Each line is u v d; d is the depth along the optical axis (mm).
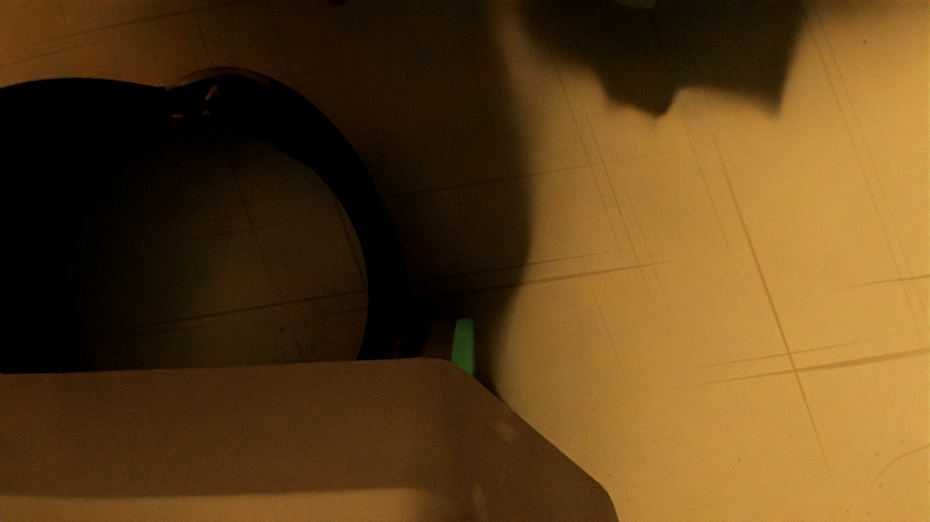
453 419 59
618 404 142
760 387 141
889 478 140
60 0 145
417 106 143
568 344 142
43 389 65
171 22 145
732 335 141
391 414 58
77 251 144
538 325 142
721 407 141
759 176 142
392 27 144
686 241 142
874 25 142
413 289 143
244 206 144
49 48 145
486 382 142
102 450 54
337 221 143
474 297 142
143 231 144
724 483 141
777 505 141
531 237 142
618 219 142
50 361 140
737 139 142
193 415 59
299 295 143
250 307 143
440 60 143
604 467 141
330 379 65
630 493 141
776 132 142
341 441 54
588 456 142
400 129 143
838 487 141
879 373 141
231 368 68
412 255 143
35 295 139
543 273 142
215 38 144
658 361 142
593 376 142
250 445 54
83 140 136
